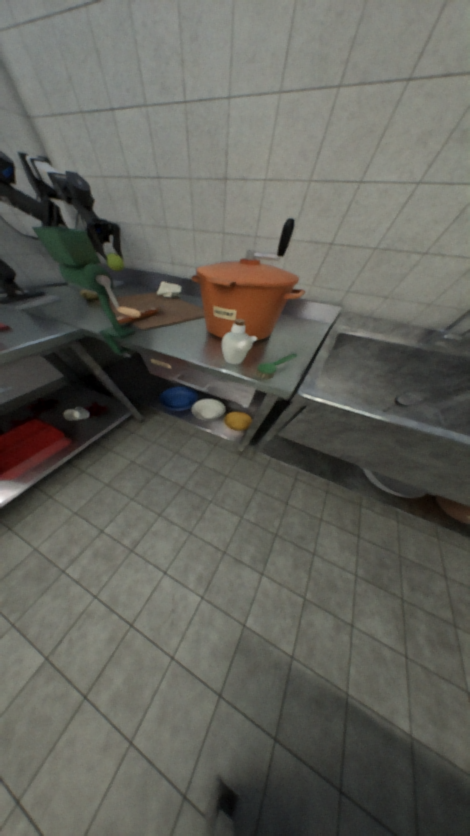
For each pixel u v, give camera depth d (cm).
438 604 76.4
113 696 57.3
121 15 44.9
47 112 64.8
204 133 54.4
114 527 88.3
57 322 65.5
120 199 77.7
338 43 37.9
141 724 54.4
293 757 52.4
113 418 111.2
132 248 93.6
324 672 62.8
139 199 74.9
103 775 49.1
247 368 51.9
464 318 59.6
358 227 57.0
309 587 77.6
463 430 69.4
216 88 47.6
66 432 102.1
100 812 46.1
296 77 42.4
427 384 78.6
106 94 56.0
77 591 72.6
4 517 88.4
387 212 52.5
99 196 80.1
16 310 70.8
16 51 56.4
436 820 47.8
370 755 53.3
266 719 56.2
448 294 60.8
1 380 53.8
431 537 93.6
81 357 71.7
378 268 62.6
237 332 43.4
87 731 53.2
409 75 37.6
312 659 64.6
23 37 53.7
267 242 69.2
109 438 123.2
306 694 59.6
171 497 99.4
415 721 57.5
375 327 75.7
